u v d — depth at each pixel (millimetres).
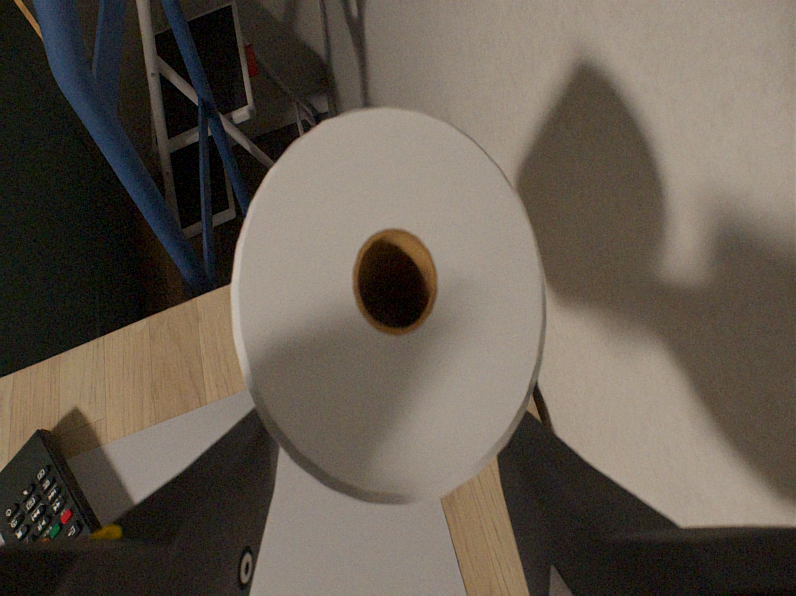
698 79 128
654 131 154
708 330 148
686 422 169
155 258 1316
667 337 172
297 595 260
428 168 96
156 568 63
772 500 133
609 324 213
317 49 1332
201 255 1320
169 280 1290
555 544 86
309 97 1443
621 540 64
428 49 386
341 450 81
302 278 87
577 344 250
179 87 754
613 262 199
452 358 87
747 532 51
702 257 144
